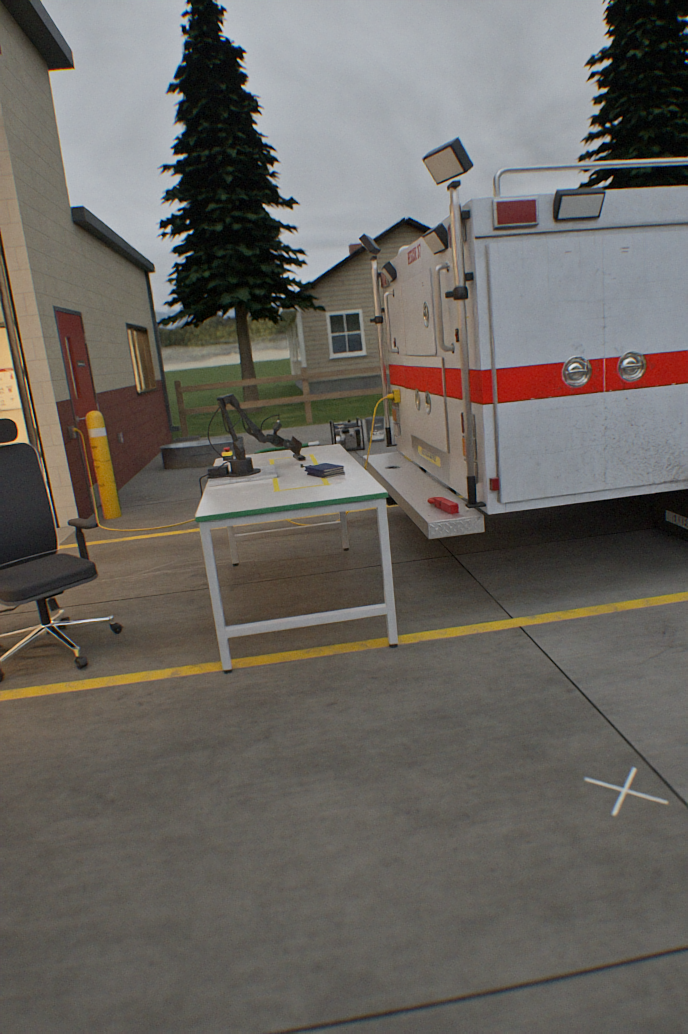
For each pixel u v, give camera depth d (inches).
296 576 168.68
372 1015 54.76
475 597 143.24
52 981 60.33
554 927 61.27
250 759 93.16
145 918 67.02
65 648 137.71
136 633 142.11
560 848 70.97
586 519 192.09
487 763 86.96
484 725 95.66
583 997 54.10
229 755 94.59
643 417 127.78
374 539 193.85
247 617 145.00
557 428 126.11
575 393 124.90
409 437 196.36
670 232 119.93
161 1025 55.29
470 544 180.08
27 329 232.22
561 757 86.47
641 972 55.65
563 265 118.96
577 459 128.10
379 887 68.37
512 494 128.11
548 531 184.45
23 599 120.71
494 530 190.63
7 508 135.77
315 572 170.14
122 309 375.64
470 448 127.16
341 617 120.41
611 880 65.90
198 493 289.17
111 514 256.00
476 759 88.05
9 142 219.04
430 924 63.18
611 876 66.40
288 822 79.60
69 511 249.13
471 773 85.28
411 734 95.36
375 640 127.28
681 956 56.63
